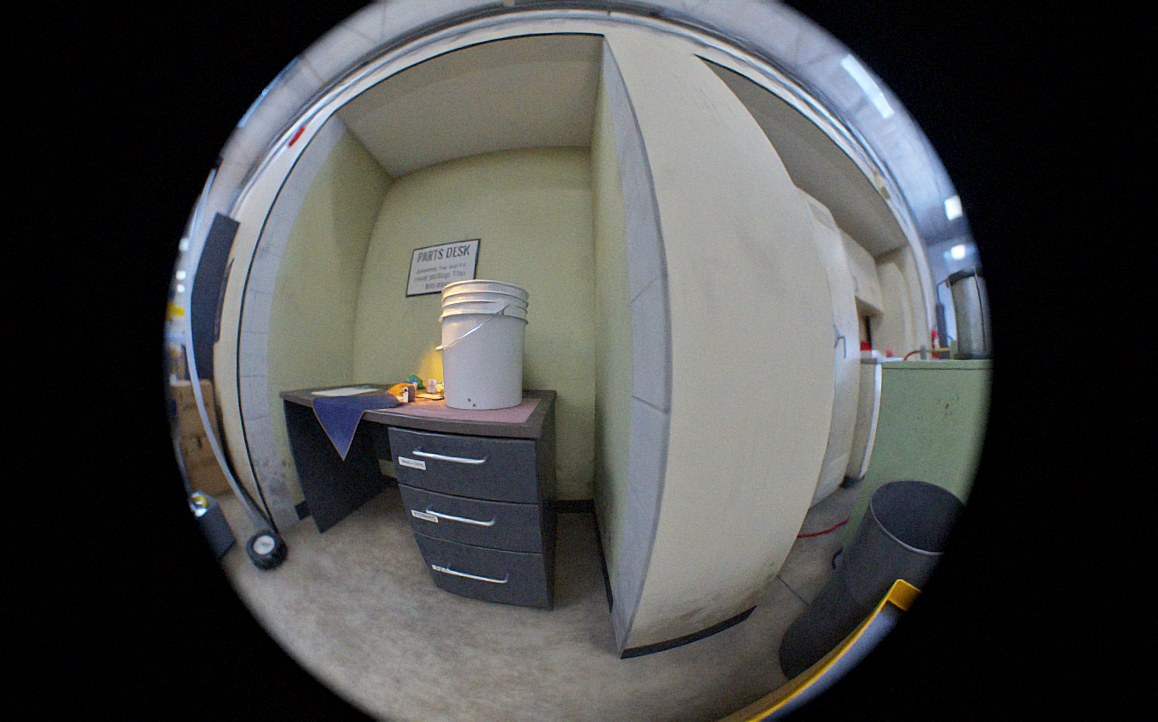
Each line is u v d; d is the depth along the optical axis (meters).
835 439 0.716
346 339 1.051
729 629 0.286
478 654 0.255
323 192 0.559
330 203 0.652
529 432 0.486
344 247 0.899
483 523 0.435
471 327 0.596
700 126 0.306
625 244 0.513
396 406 0.562
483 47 0.332
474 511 0.472
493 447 0.477
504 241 1.179
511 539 0.474
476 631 0.348
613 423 0.687
